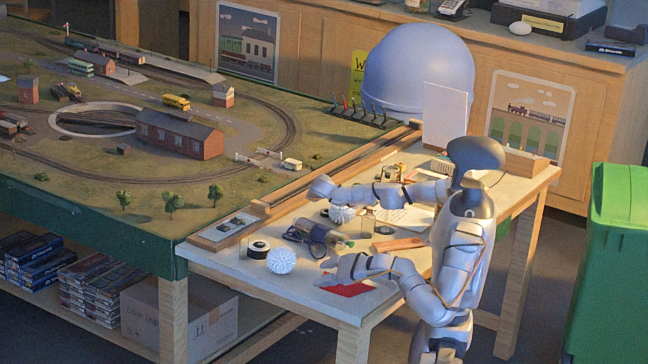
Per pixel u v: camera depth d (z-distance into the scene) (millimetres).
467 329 2579
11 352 3578
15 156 3230
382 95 4124
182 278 2835
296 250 2767
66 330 3729
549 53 4422
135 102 3730
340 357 2606
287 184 3132
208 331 3271
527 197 3188
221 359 3333
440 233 2431
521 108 4634
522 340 3839
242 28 5380
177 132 3296
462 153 2358
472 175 3215
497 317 3666
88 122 3564
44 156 3243
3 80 3873
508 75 4608
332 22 5043
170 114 3343
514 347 3725
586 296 3346
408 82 4043
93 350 3623
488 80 4676
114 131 3530
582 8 4552
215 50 5544
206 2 5453
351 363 2592
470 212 2414
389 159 3376
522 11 4627
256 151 3364
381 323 3899
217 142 3307
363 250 2788
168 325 2986
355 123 3657
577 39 4579
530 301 4107
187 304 2993
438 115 3360
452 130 3361
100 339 3690
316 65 5209
